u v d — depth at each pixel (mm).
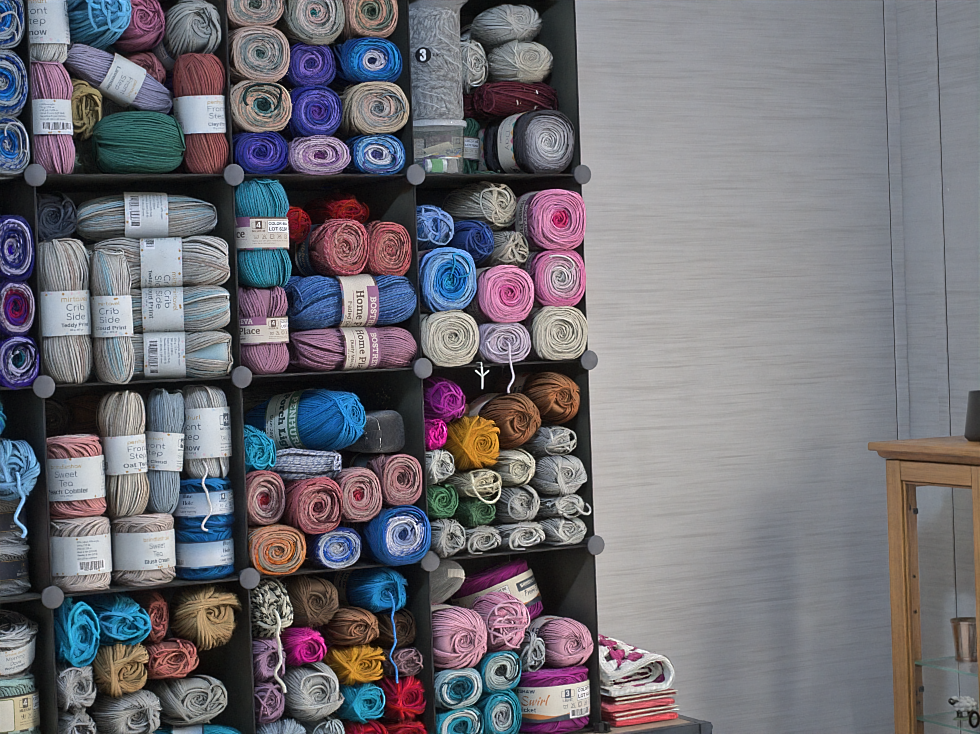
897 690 3866
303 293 3247
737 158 4073
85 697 3088
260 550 3205
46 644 3096
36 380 3046
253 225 3200
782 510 4123
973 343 4087
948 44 4114
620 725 3523
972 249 4078
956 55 4095
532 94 3492
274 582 3271
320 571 3261
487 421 3397
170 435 3164
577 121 3477
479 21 3503
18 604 3222
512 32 3485
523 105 3484
